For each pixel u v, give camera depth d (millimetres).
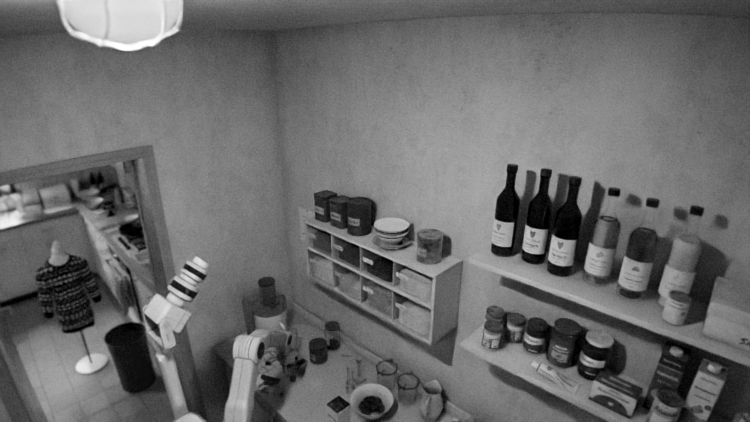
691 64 987
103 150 1739
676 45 1000
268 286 2241
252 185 2322
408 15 1387
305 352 2351
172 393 1364
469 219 1606
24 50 1431
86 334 3802
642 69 1074
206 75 1983
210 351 2394
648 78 1070
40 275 2947
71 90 1590
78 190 4763
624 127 1147
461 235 1653
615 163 1190
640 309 1078
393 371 2159
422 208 1758
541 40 1246
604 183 1227
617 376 1310
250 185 2313
